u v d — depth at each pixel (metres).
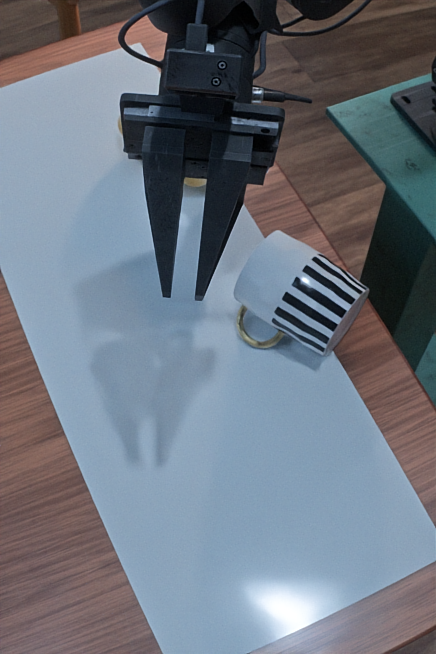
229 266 0.829
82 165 0.895
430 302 1.146
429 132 0.898
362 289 0.732
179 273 0.824
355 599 0.665
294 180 1.834
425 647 1.331
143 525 0.698
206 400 0.757
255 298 0.744
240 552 0.687
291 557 0.684
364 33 2.103
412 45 2.084
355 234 1.762
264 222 0.857
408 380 0.768
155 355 0.779
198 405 0.754
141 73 0.969
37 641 0.646
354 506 0.707
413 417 0.749
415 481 0.718
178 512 0.704
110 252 0.837
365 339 0.790
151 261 0.831
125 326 0.794
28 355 0.780
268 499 0.710
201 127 0.479
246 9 0.520
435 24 2.138
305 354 0.780
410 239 1.015
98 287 0.816
